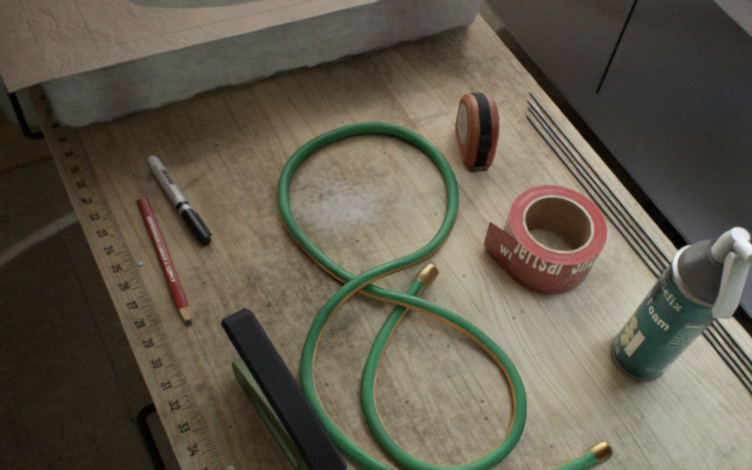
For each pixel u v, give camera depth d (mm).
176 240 761
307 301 744
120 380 1506
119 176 794
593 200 870
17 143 1764
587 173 889
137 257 744
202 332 710
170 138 832
